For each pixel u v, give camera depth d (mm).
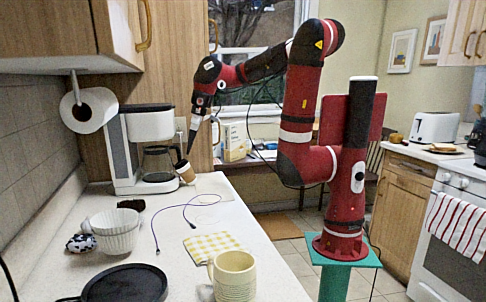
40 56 338
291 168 1020
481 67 1922
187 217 1016
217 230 924
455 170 1484
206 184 1307
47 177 942
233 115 2769
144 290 647
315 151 1041
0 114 695
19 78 810
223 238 863
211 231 919
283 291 655
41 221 835
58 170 1046
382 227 2165
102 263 777
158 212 1061
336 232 1096
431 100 2330
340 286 1188
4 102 719
